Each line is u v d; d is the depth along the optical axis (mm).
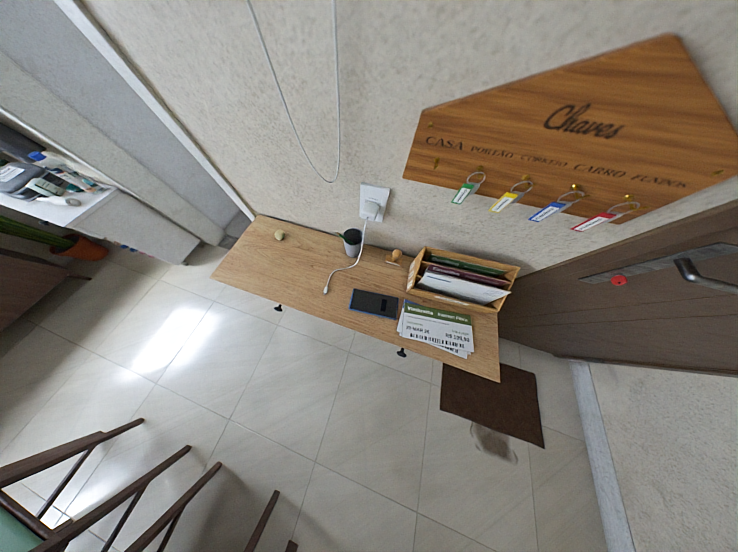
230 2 215
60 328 1229
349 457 931
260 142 389
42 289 1180
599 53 167
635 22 149
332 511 844
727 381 656
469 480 893
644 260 344
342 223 573
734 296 350
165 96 363
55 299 1325
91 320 1255
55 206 890
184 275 1418
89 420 999
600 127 199
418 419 1003
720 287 287
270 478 895
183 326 1236
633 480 786
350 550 791
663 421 758
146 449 945
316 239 631
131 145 947
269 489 877
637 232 300
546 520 832
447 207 382
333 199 481
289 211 615
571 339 825
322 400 1043
